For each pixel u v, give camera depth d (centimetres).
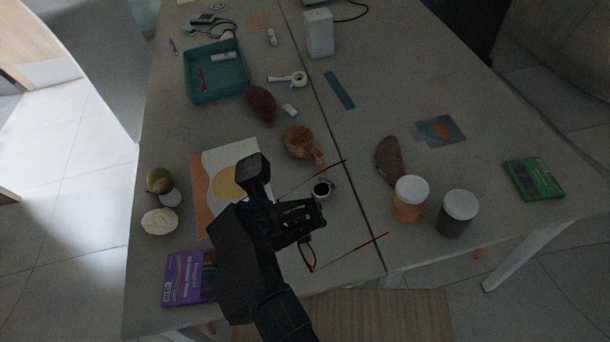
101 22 157.8
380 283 96.1
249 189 46.5
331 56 121.6
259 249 35.6
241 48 132.1
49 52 250.0
